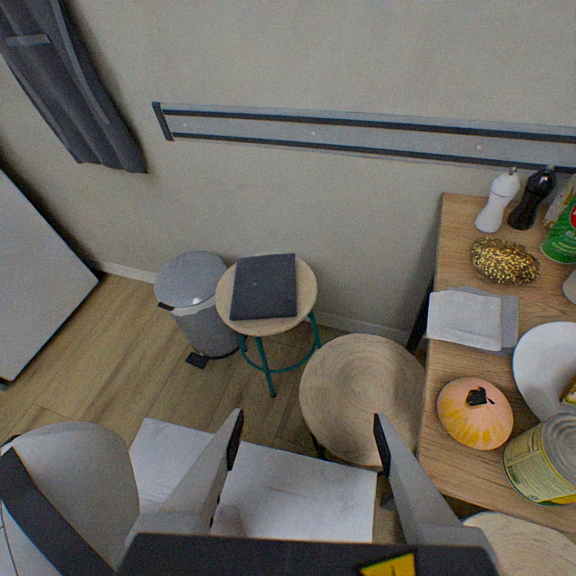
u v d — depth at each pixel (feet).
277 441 3.672
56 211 4.663
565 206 1.911
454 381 1.374
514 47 1.686
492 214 2.006
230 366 4.315
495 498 1.219
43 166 3.916
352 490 1.627
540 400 1.382
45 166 3.903
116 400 4.158
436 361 1.586
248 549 0.292
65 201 4.370
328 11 1.836
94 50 2.503
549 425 1.069
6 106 3.313
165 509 0.386
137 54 2.415
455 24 1.696
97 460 0.728
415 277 3.275
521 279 1.766
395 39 1.834
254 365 3.670
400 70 1.945
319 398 2.463
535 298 1.754
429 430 1.394
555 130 1.877
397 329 4.091
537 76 1.745
